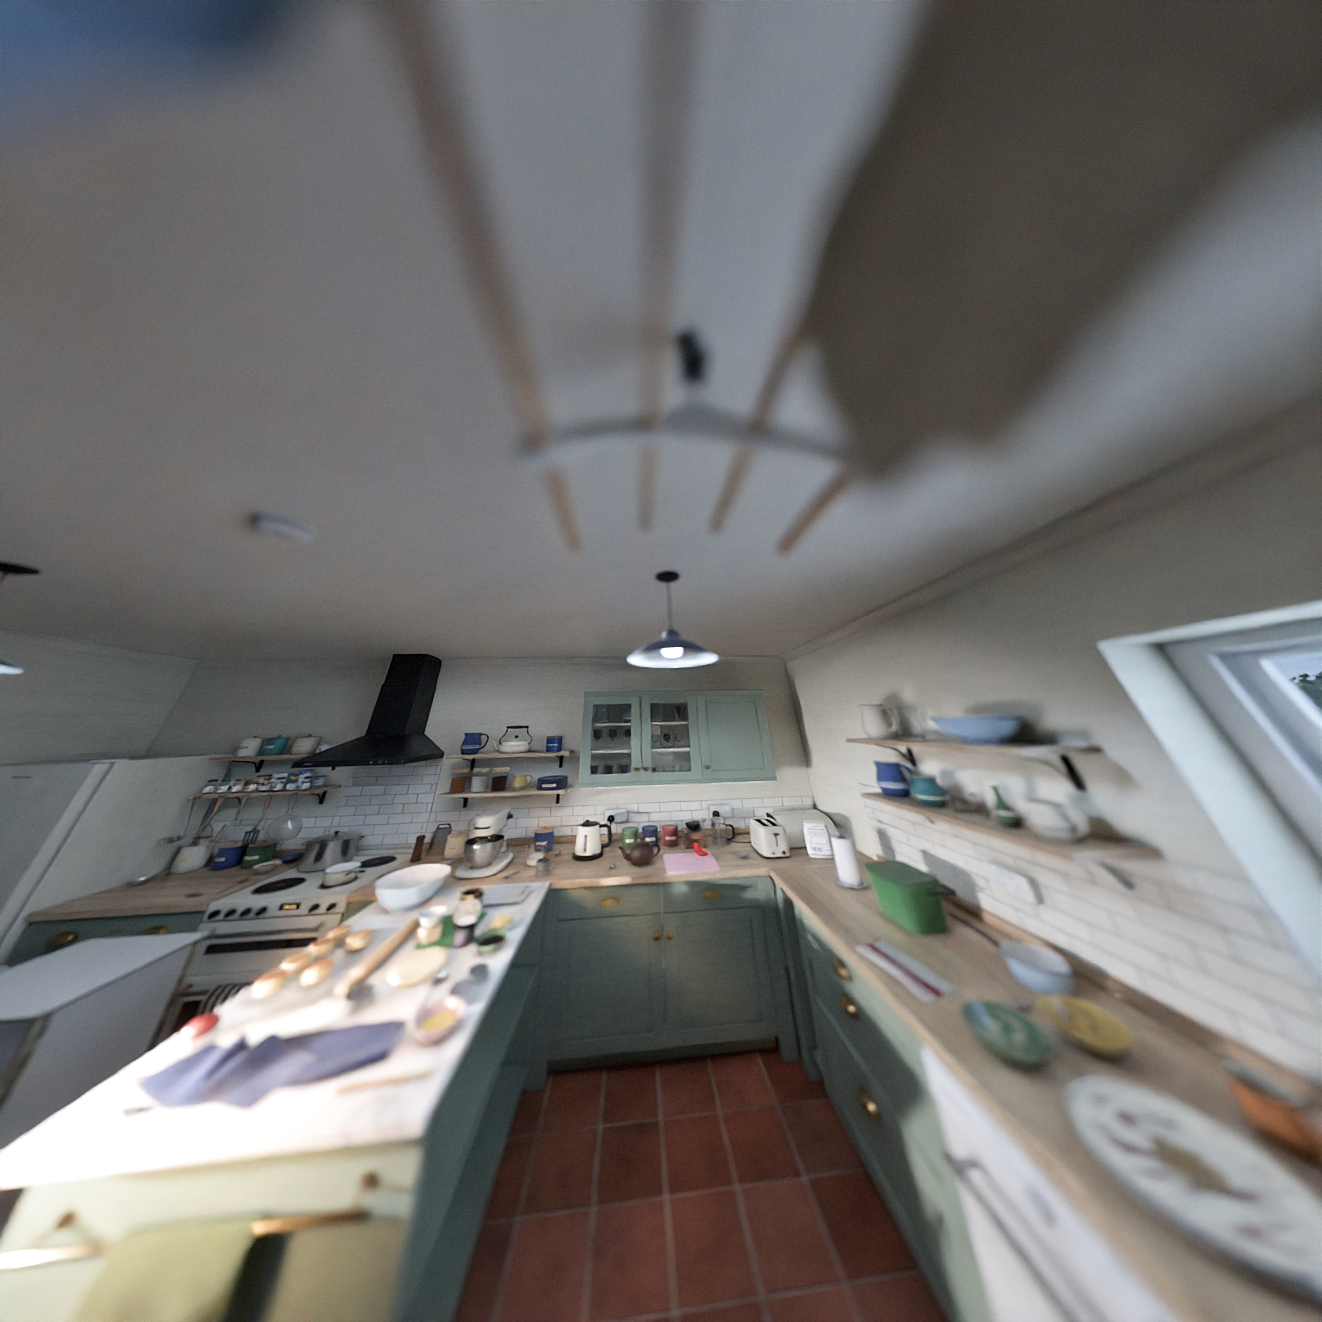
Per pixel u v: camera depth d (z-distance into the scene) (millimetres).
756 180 365
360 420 634
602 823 2332
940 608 1481
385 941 1224
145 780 1879
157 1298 565
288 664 2645
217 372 544
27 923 1513
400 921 1372
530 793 2193
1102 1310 528
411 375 556
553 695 2707
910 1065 902
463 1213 983
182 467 735
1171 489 836
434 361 536
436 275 435
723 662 2937
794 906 1669
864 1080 1082
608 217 389
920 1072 871
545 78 305
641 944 1639
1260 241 421
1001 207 124
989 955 1096
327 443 683
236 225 388
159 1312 559
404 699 2389
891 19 282
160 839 1939
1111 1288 516
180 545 1034
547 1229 1012
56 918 1507
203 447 685
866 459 199
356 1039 844
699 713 2412
